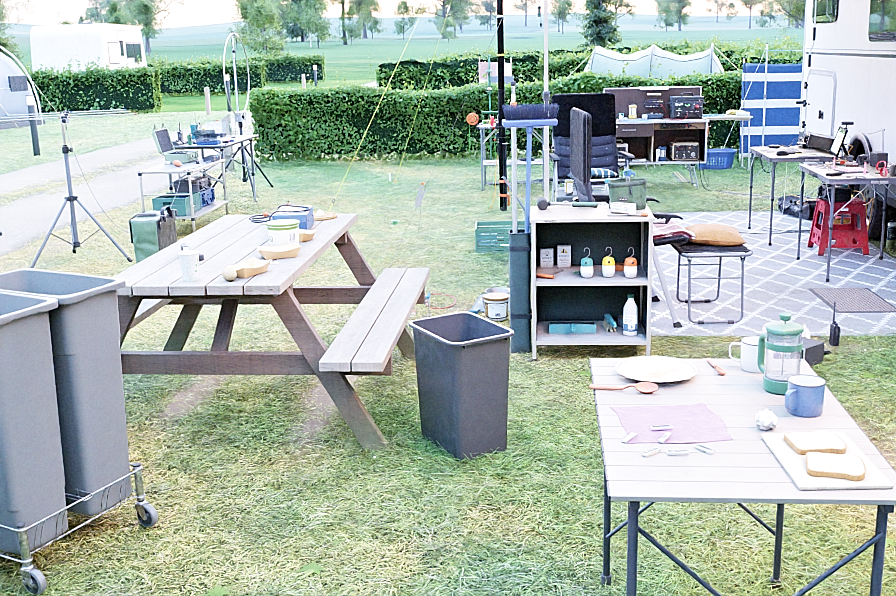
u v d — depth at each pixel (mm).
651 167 12413
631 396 2547
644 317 5238
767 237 7998
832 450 2133
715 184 10842
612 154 8458
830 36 8565
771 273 6782
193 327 5843
